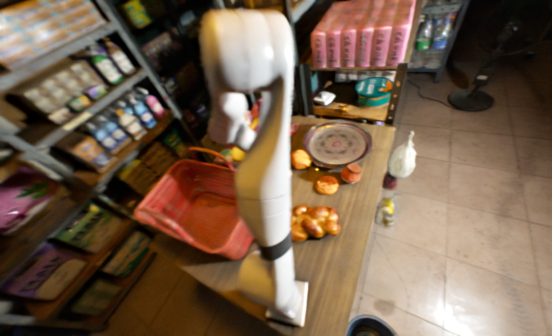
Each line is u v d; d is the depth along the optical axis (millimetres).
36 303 1432
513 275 1327
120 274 1769
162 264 1944
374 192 839
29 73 1063
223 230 887
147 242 1929
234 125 473
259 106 1108
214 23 222
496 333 1190
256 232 346
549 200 1537
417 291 1389
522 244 1414
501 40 1782
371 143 949
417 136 2173
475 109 2181
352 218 794
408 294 1390
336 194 873
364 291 1456
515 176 1698
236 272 769
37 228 1205
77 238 1430
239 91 271
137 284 1879
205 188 1021
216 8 1945
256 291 413
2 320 1173
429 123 2243
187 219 967
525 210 1533
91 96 1322
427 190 1795
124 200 1871
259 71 249
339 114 1190
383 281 1466
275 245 355
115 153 1596
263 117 312
